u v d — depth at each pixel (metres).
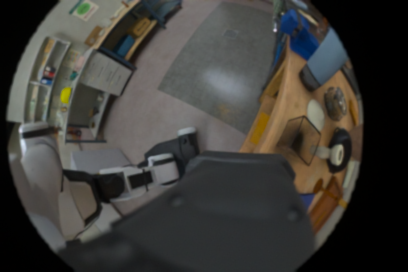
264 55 0.931
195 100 1.225
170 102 1.339
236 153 0.108
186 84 1.278
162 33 1.530
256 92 0.983
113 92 1.495
